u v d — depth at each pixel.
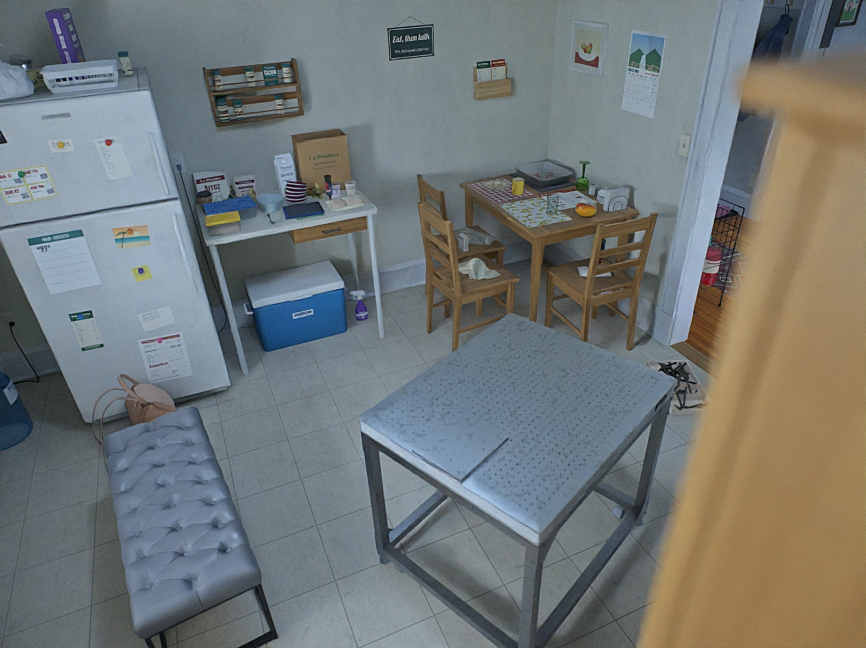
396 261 4.374
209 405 3.410
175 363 3.223
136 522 2.156
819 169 0.173
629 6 3.350
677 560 0.281
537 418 2.044
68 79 2.568
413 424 2.042
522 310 4.158
